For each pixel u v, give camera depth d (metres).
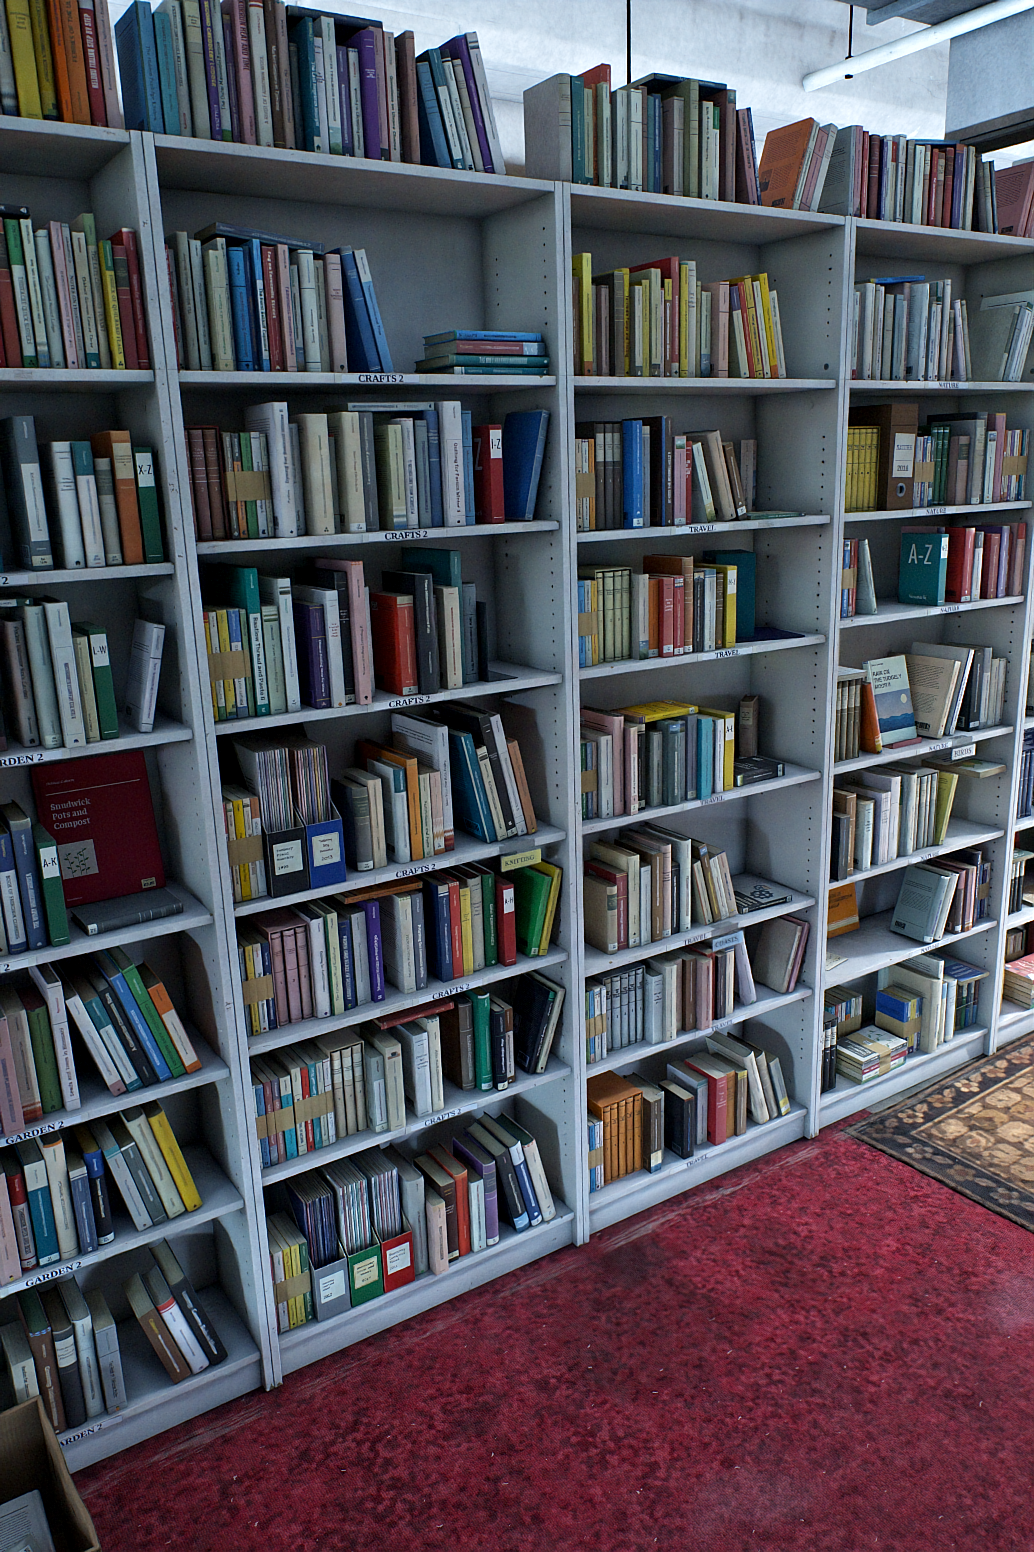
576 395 2.634
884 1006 3.482
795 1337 2.505
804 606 2.906
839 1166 3.101
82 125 1.746
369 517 2.158
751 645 2.740
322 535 2.105
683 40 2.969
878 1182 3.027
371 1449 2.255
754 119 3.302
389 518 2.191
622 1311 2.599
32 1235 2.095
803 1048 3.184
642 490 2.491
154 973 2.162
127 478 1.901
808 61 3.199
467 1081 2.595
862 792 3.187
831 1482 2.147
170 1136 2.195
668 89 2.380
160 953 2.367
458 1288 2.662
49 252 1.784
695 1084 3.012
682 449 2.519
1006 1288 2.629
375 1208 2.521
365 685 2.194
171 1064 2.168
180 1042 2.169
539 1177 2.718
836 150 2.639
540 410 2.322
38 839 1.974
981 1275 2.674
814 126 2.541
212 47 1.844
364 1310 2.512
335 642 2.150
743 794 2.818
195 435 1.981
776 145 2.608
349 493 2.114
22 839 1.942
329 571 2.153
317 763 2.224
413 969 2.431
